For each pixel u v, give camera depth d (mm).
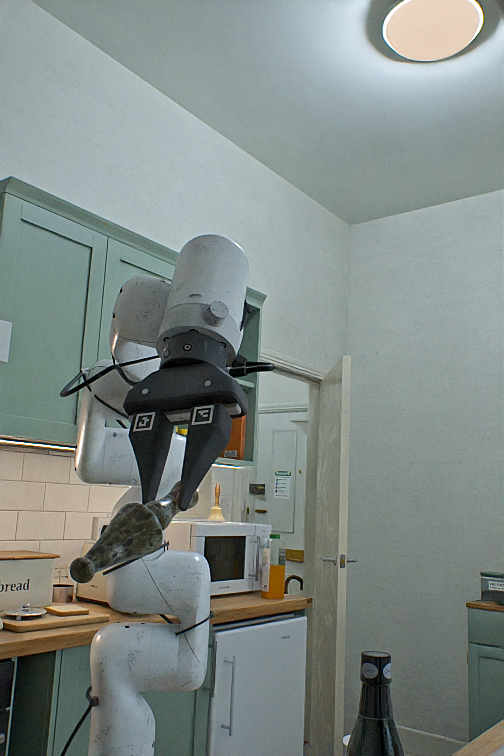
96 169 2756
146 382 607
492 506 3603
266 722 2393
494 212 3878
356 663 3906
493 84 2932
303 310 3926
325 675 3314
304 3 2511
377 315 4217
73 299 2224
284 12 2561
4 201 2037
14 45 2487
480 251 3888
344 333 4292
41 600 2140
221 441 568
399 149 3493
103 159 2790
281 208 3821
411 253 4150
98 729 977
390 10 2502
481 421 3716
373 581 3931
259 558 2734
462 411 3789
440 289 3995
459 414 3797
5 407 1997
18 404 2032
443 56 2651
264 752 2372
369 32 2648
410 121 3238
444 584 3684
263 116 3252
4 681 1606
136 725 977
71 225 2230
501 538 3548
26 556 2108
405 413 3992
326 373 4046
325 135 3393
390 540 3912
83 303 2256
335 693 3037
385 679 662
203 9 2565
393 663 3777
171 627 1030
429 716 3611
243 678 2311
